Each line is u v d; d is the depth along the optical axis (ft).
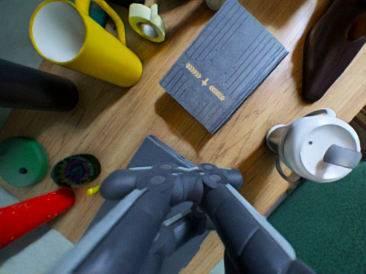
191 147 0.786
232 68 0.614
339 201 0.941
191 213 0.264
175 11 0.728
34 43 0.459
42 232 0.856
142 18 0.576
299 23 0.708
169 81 0.630
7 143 0.780
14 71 0.547
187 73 0.623
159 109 0.775
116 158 0.810
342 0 0.533
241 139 0.770
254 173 0.783
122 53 0.604
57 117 0.804
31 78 0.594
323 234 0.891
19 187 0.853
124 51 0.619
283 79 0.734
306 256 0.888
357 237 0.753
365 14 0.618
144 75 0.763
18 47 0.684
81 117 0.798
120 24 0.632
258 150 0.771
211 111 0.633
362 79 0.718
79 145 0.813
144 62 0.757
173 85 0.631
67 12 0.490
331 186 1.048
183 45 0.741
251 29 0.597
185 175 0.213
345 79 0.721
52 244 0.845
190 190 0.201
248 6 0.712
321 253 0.837
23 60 0.726
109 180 0.176
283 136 0.473
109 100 0.783
